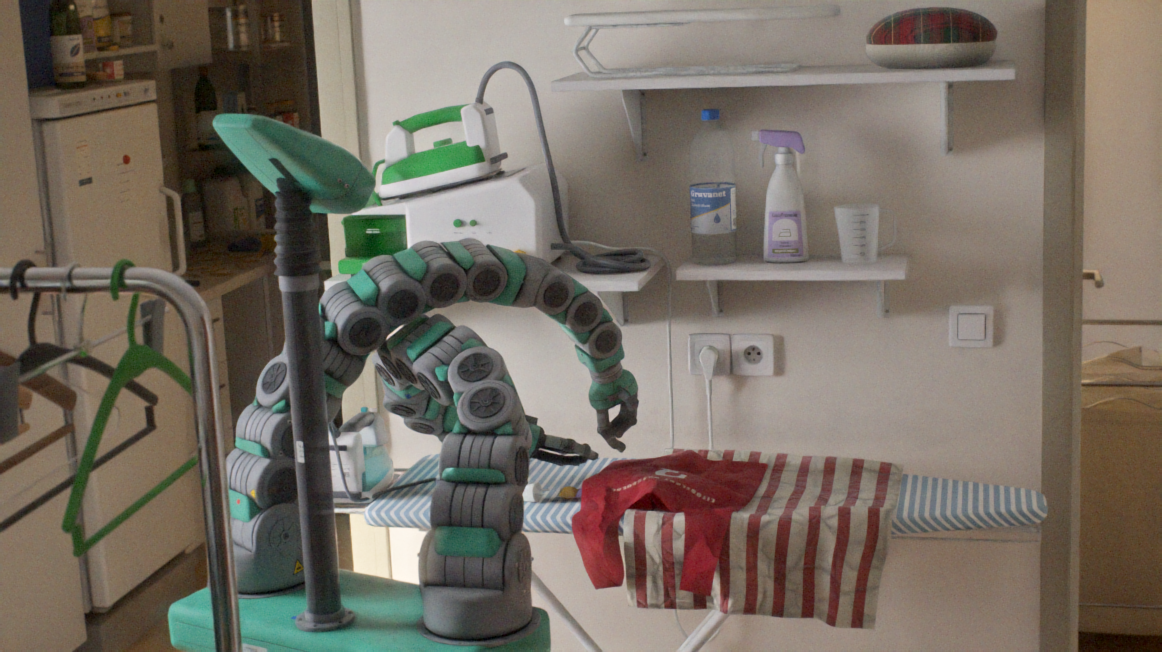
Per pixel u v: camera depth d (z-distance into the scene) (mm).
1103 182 5296
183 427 5005
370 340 2738
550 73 3301
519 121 3334
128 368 1531
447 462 2527
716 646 3463
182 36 5799
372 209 3197
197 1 5909
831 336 3281
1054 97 3091
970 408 3249
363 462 3115
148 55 5631
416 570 3579
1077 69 3191
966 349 3228
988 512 2893
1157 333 5247
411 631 2516
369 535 3576
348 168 2409
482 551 2471
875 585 2874
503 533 2477
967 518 2885
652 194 3304
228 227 6346
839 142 3203
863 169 3203
